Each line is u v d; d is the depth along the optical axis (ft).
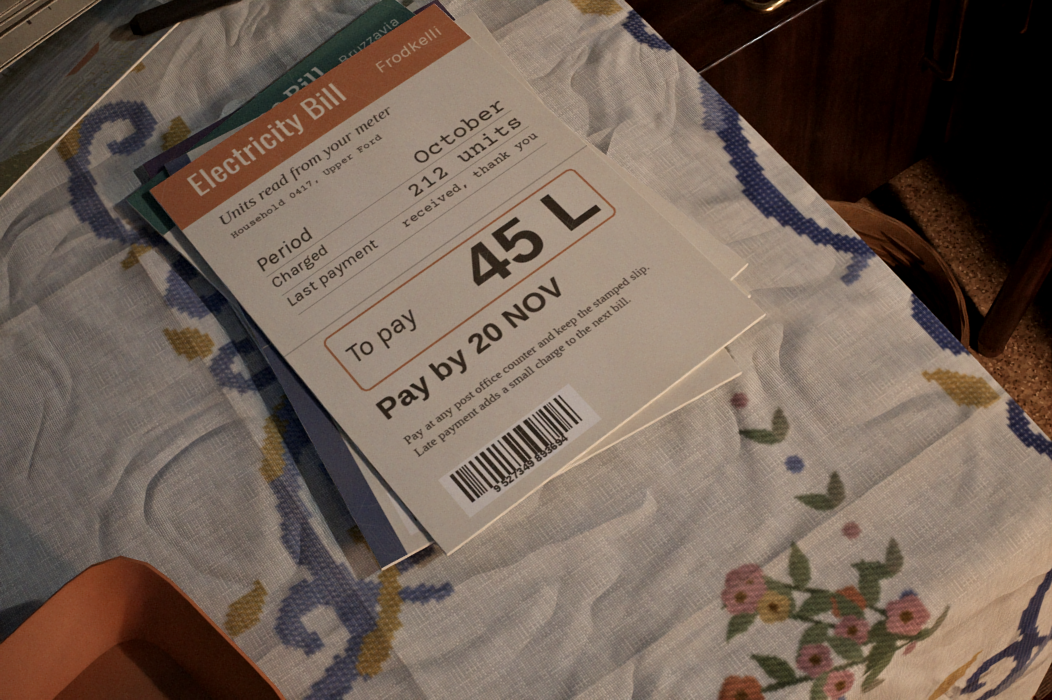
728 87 3.853
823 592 1.768
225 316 2.045
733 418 1.892
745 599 1.775
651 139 2.113
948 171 5.134
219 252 2.062
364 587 1.833
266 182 2.112
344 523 1.878
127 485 1.933
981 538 1.777
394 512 1.852
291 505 1.897
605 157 2.085
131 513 1.913
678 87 2.155
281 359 1.975
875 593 1.760
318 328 1.986
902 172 5.151
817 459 1.852
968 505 1.801
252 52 2.273
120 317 2.062
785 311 1.957
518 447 1.871
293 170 2.117
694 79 2.163
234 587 1.850
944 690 1.968
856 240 2.004
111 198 2.165
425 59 2.191
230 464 1.934
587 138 2.125
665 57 2.187
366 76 2.188
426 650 1.784
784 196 2.046
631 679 1.742
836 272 1.978
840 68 4.099
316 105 2.171
